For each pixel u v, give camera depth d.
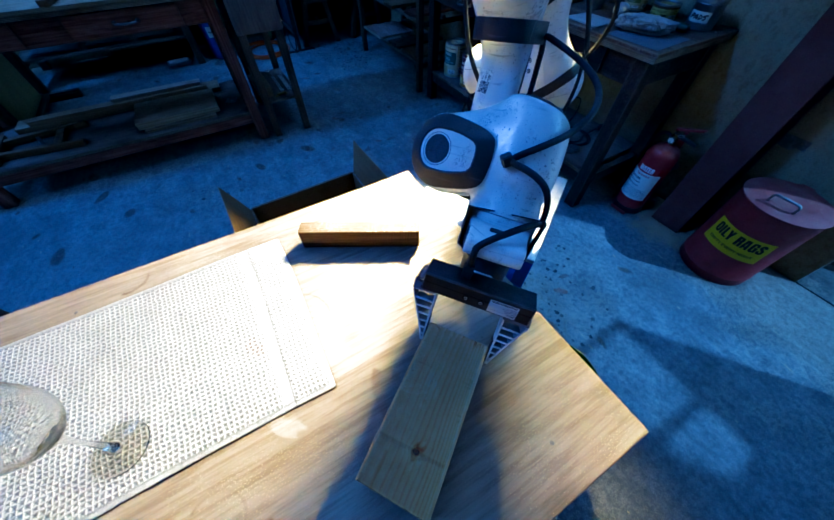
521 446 0.421
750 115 1.242
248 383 0.468
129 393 0.459
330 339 0.514
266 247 0.632
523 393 0.462
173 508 0.380
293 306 0.548
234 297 0.559
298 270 0.600
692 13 1.287
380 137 2.255
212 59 3.129
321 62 3.086
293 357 0.492
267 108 2.099
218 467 0.406
